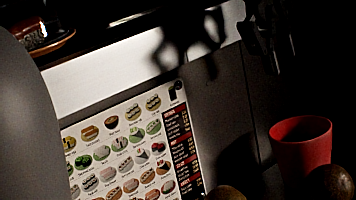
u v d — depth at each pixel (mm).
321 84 1103
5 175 390
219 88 925
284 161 891
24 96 405
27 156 402
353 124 1199
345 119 1175
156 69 823
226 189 811
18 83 404
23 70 415
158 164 846
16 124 394
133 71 798
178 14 870
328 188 785
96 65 758
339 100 1151
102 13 1037
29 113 406
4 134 387
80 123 751
